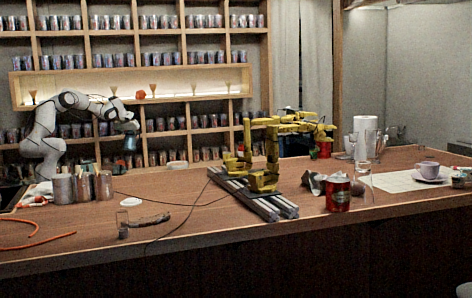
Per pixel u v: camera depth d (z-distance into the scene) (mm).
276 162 1652
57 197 1712
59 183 1701
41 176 2399
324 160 2319
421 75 3472
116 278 1559
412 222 1910
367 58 3832
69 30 3010
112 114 2916
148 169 3267
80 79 3211
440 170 2017
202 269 1652
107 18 3066
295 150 5261
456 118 3158
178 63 3261
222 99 3604
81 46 3229
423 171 1830
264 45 3517
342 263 1837
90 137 3165
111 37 3280
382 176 1950
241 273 1704
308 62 3710
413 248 1936
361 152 2261
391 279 1929
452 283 2040
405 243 1918
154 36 3371
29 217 1582
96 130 3160
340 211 1506
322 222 1487
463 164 2117
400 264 1929
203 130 3397
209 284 1671
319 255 1796
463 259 2035
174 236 1351
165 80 3394
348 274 1856
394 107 3838
